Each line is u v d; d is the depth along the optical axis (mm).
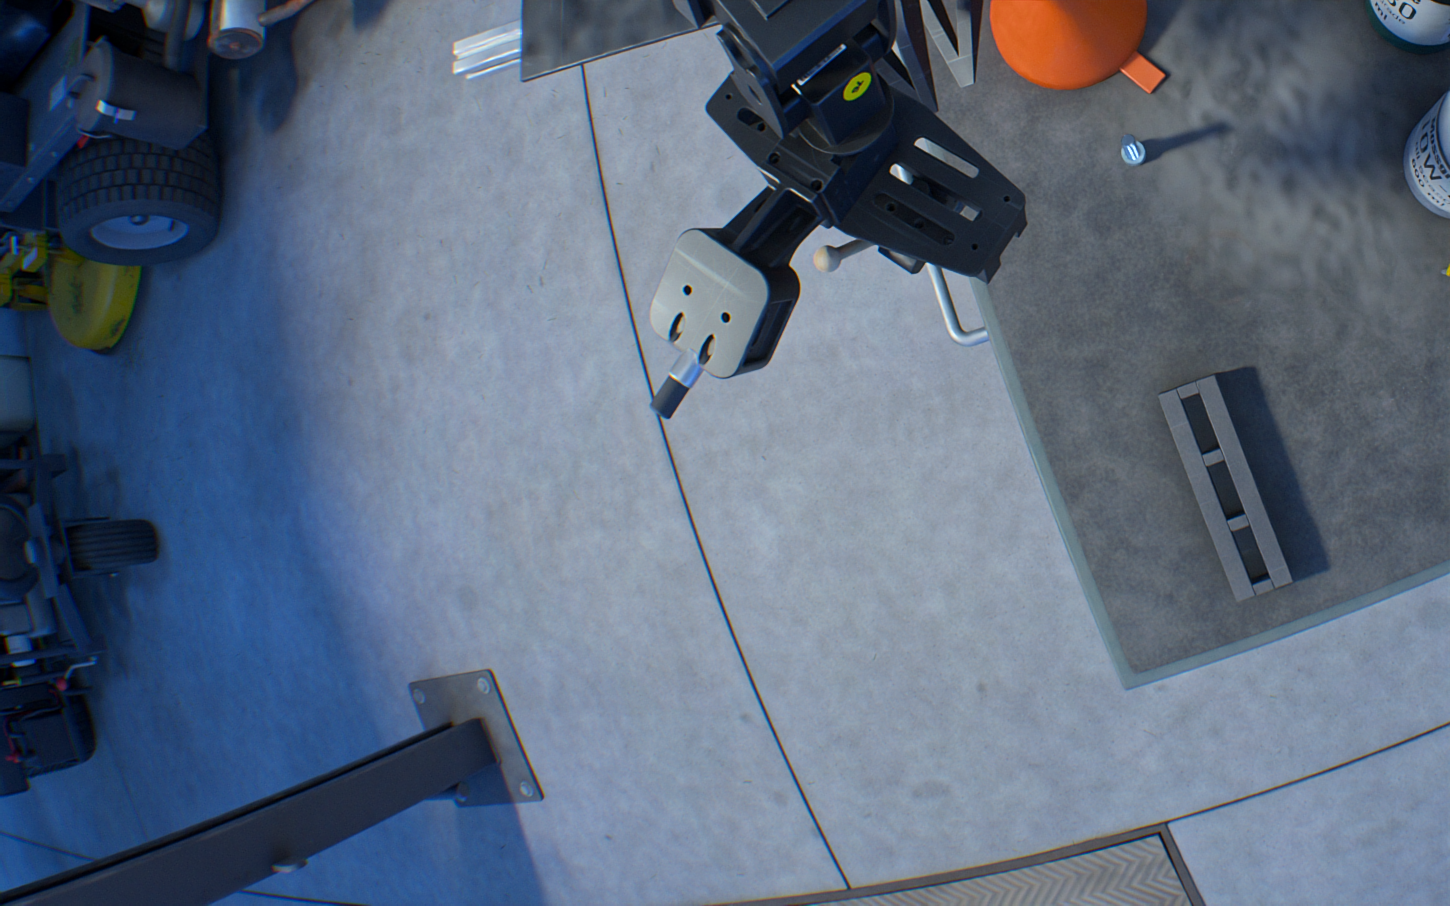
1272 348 638
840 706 1319
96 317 1257
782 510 1377
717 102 386
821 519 1375
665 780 1282
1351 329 640
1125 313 642
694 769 1289
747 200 1465
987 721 1318
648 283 1441
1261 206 655
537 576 1345
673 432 1397
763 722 1310
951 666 1334
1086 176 659
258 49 1164
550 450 1387
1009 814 1288
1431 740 1310
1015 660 1337
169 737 1203
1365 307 642
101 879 367
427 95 1504
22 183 939
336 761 1243
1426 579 613
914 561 1365
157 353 1397
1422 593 1355
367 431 1384
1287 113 666
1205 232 652
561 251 1450
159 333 1407
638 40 641
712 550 1363
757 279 320
